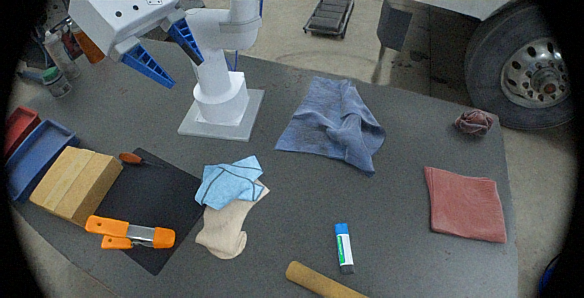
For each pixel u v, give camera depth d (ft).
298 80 2.671
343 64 7.638
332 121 2.285
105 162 1.837
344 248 1.527
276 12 9.946
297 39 8.580
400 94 2.518
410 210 1.757
